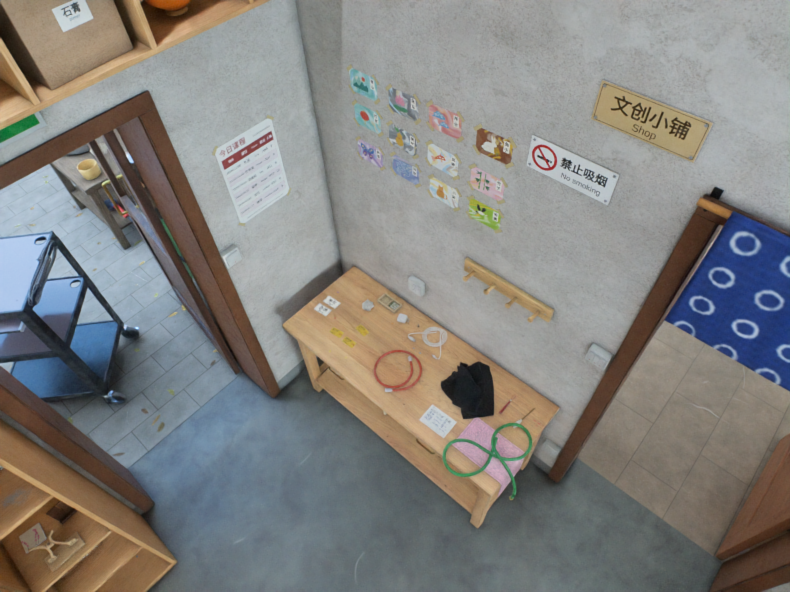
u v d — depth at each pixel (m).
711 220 1.431
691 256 1.544
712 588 2.717
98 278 4.165
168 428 3.386
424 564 2.869
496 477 2.375
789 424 3.277
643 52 1.291
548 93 1.546
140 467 3.238
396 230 2.597
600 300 1.934
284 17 2.052
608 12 1.288
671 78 1.285
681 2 1.168
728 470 3.119
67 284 3.254
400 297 3.016
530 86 1.573
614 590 2.763
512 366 2.650
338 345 2.827
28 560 2.221
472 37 1.603
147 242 3.439
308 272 3.067
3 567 2.135
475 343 2.759
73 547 2.236
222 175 2.232
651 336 1.976
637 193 1.551
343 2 1.878
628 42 1.301
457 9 1.577
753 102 1.194
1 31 1.281
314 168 2.641
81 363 3.120
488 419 2.550
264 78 2.133
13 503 1.880
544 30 1.432
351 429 3.350
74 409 3.484
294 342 3.349
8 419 2.056
